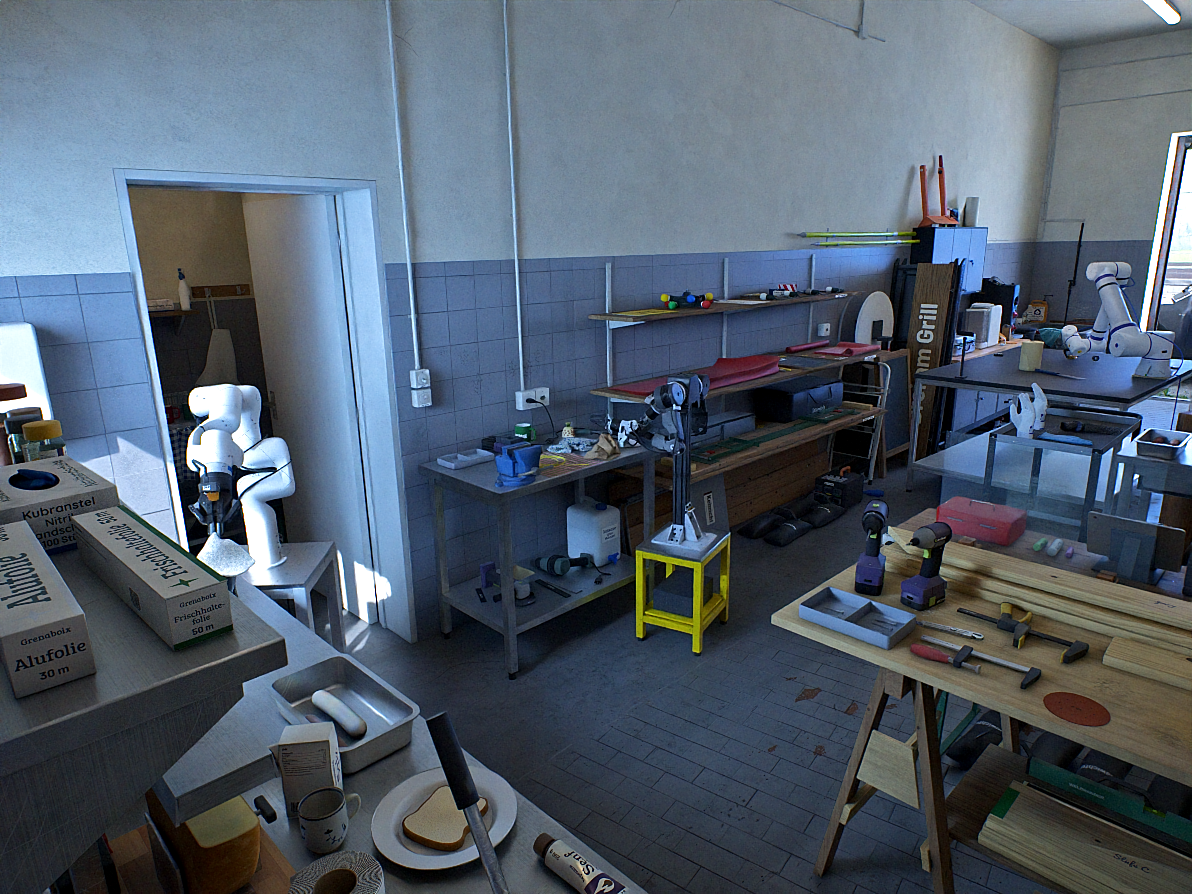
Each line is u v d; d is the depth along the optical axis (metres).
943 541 2.082
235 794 0.833
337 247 3.276
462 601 3.432
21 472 0.945
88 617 0.725
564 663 3.357
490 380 3.590
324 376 3.531
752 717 2.953
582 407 4.049
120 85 2.386
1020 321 8.490
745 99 4.577
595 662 3.361
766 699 3.067
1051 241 8.619
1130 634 1.908
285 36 2.701
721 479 4.719
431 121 3.155
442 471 3.265
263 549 2.499
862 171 5.700
